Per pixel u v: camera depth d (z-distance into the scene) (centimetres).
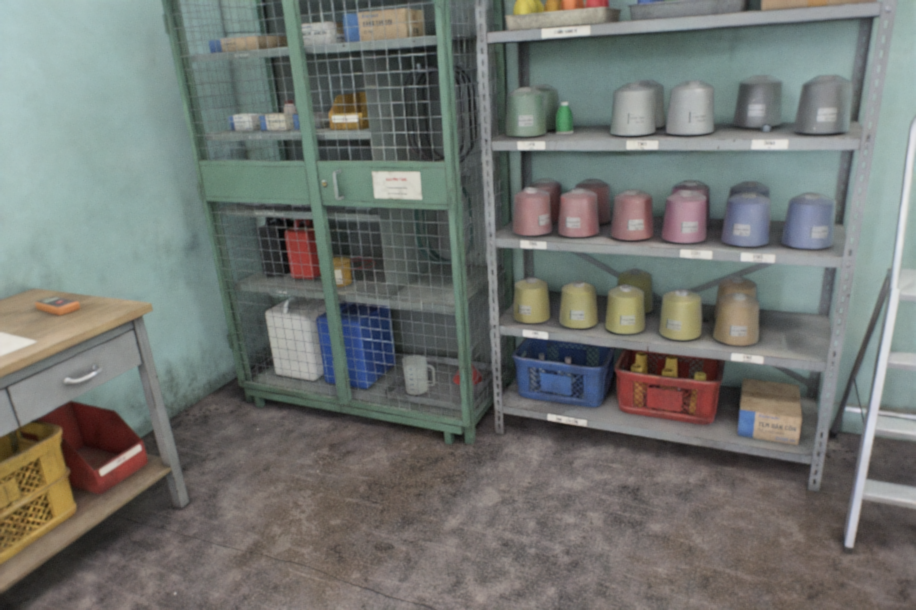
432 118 287.3
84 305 220.1
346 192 250.3
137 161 278.3
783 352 223.4
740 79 236.0
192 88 267.2
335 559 213.3
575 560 206.6
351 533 224.7
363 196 247.9
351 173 246.4
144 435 294.4
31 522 209.1
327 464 264.5
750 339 227.8
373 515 233.0
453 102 225.0
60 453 207.4
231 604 197.9
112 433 242.0
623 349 272.4
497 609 190.2
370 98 242.6
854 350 252.4
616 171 265.0
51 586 209.4
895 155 225.2
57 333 196.9
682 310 232.2
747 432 239.8
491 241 247.8
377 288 280.9
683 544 210.4
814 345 227.0
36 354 184.6
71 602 202.5
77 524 208.7
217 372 332.3
